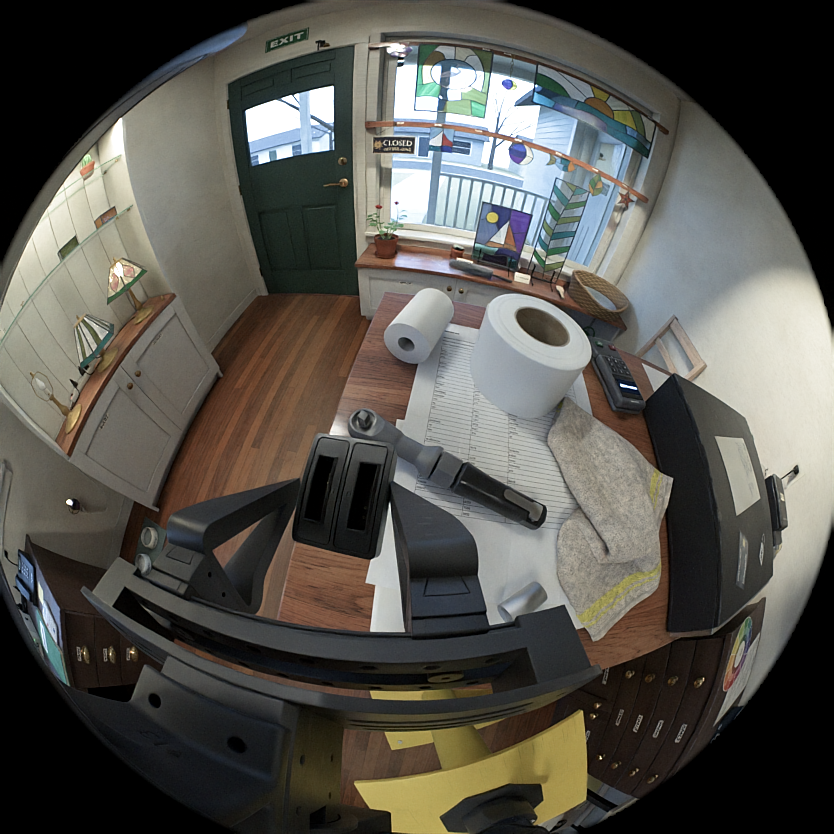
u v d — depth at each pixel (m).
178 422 1.179
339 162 1.058
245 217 1.371
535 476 0.314
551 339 0.342
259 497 0.101
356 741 0.595
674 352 0.898
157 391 0.983
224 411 1.406
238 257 1.623
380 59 0.393
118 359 0.686
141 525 0.985
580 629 0.213
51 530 0.363
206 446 1.282
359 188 1.221
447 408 0.359
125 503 0.968
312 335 1.753
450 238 1.495
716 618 0.102
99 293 0.570
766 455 0.305
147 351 0.864
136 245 0.621
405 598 0.090
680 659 0.251
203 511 0.076
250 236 1.528
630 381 0.377
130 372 0.778
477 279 1.362
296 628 0.052
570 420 0.331
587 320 1.735
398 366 0.394
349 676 0.055
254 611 0.085
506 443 0.336
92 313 0.569
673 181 0.476
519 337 0.287
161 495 1.099
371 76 0.509
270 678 0.730
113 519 0.860
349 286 1.932
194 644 0.053
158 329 0.894
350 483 0.128
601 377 0.406
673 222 0.652
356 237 1.555
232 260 1.570
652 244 0.908
